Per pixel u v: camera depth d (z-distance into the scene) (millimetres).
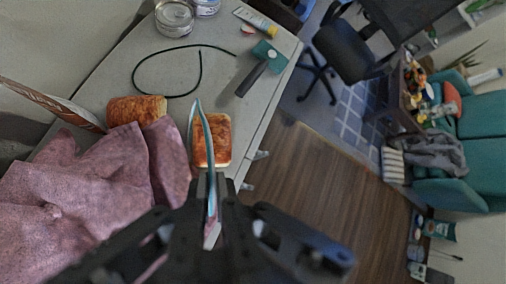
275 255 91
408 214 1831
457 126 1806
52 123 263
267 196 1267
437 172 1526
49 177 137
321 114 1564
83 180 158
